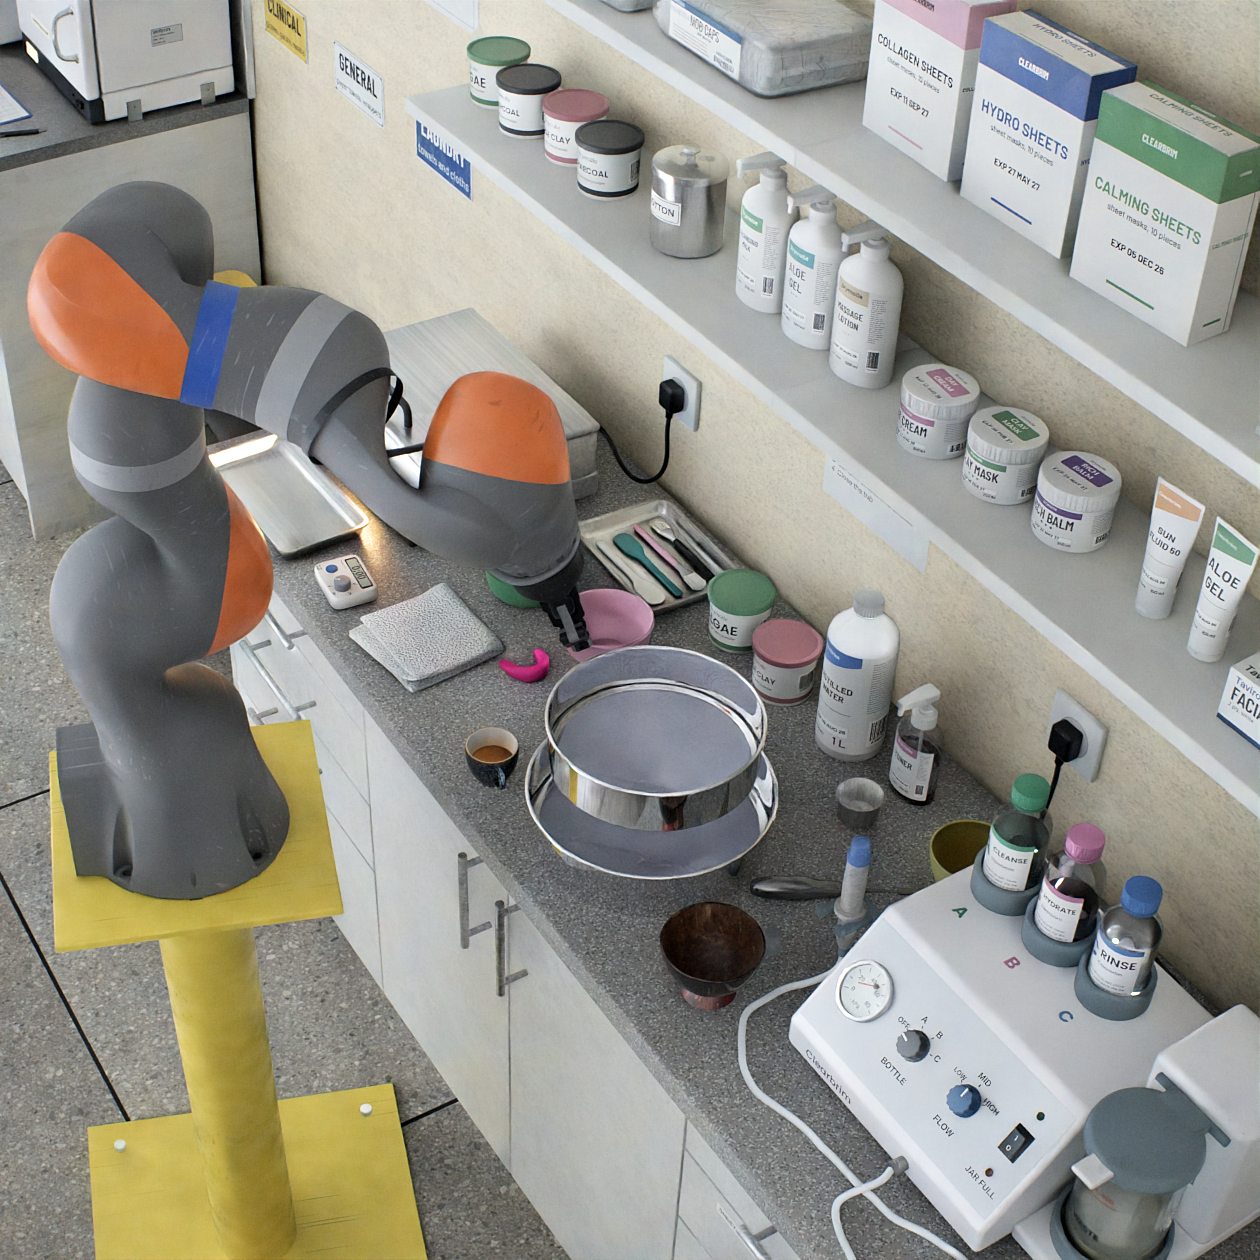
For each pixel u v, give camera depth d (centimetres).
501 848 233.2
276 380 174.1
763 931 224.6
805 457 258.8
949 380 210.4
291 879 227.5
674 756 229.4
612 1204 249.4
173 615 203.5
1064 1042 192.4
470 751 241.0
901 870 232.9
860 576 256.6
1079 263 180.9
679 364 278.3
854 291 215.3
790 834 236.9
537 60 285.6
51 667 387.7
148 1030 318.7
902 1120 196.7
